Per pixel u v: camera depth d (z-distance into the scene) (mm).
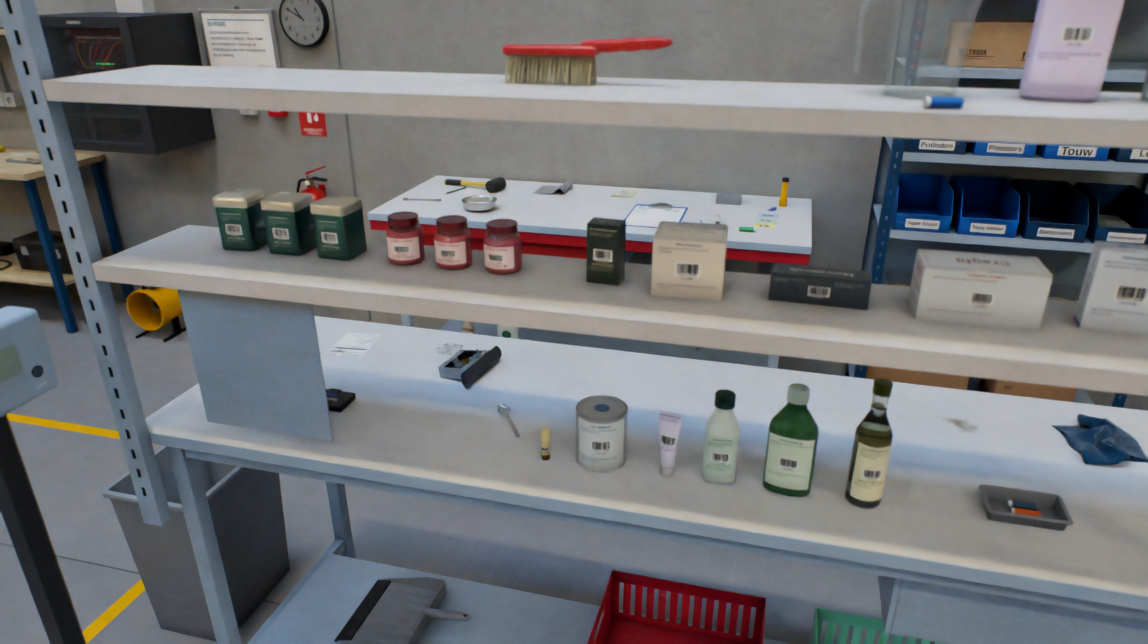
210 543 1870
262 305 1515
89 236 1516
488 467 1592
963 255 1274
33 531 1501
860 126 1062
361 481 1643
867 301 1293
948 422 1745
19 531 1483
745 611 2023
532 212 3302
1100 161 2777
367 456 1630
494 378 1944
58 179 1492
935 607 1459
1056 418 1759
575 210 3327
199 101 1317
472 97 1189
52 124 1416
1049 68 1095
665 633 2101
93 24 3614
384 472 1583
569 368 1992
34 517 1500
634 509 1465
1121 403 3076
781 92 1207
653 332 1266
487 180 3819
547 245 3185
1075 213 3007
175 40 3850
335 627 2133
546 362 2023
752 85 1284
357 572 2329
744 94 1189
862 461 1426
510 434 1706
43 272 4464
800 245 2887
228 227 1573
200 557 1874
